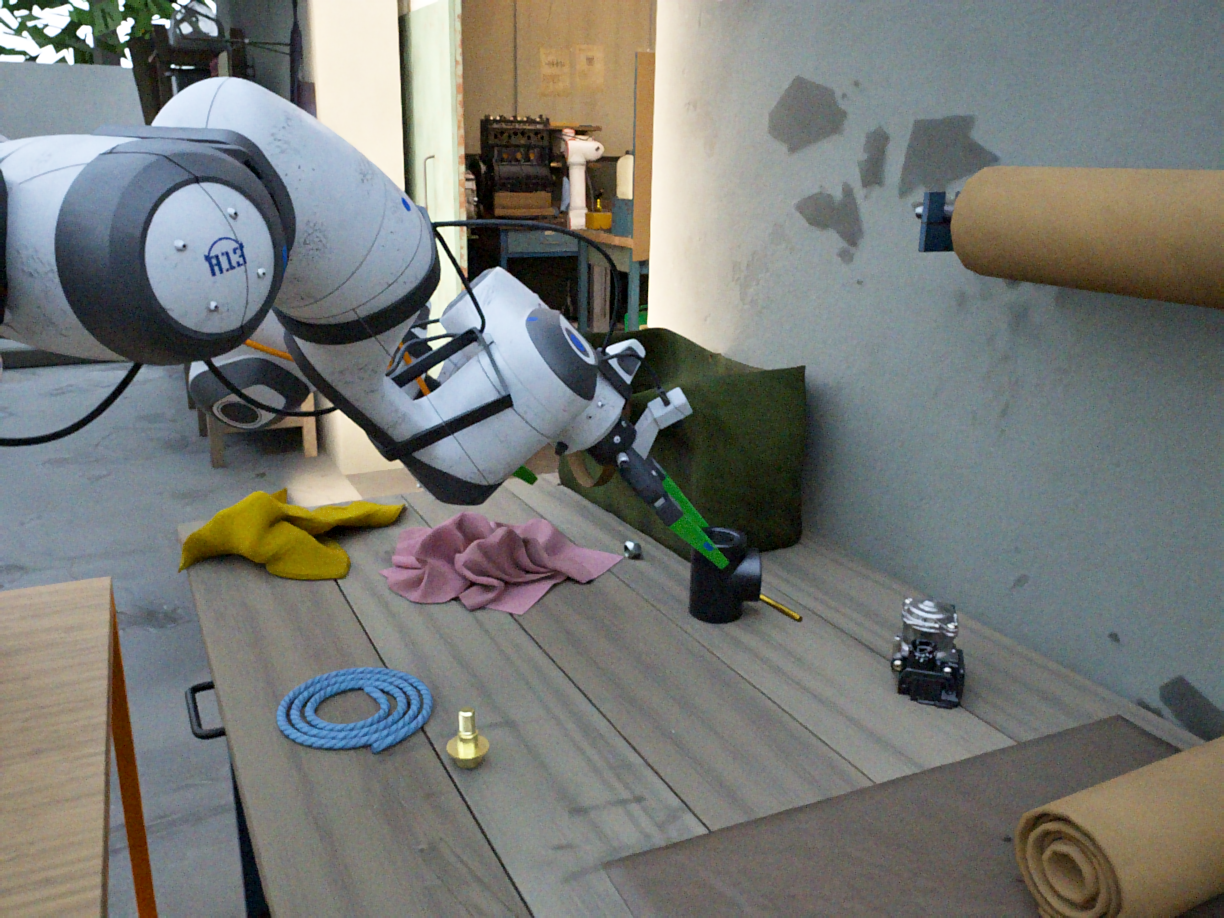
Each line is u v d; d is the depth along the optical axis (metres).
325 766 0.782
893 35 1.080
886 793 0.759
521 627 1.019
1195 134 0.800
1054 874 0.622
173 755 2.158
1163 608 0.873
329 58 3.618
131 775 1.374
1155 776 0.639
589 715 0.860
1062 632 0.972
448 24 3.384
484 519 1.172
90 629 1.167
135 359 0.461
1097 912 0.592
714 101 1.397
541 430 0.813
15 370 5.846
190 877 1.797
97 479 3.947
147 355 0.453
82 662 1.091
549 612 1.053
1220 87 0.778
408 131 3.931
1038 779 0.779
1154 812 0.607
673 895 0.649
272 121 0.535
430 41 3.567
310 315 0.616
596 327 6.147
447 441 0.801
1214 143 0.788
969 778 0.779
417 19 3.670
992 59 0.968
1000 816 0.734
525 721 0.849
